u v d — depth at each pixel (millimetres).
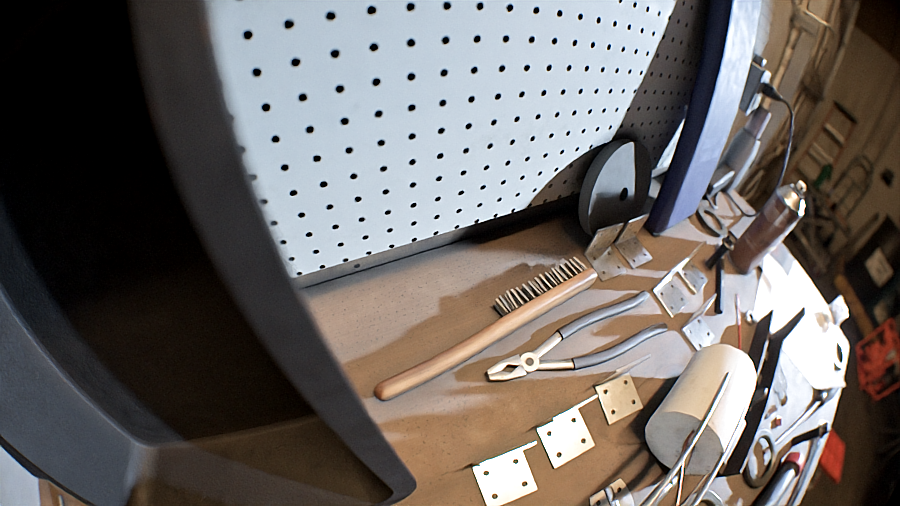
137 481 158
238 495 181
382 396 260
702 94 268
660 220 399
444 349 315
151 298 152
